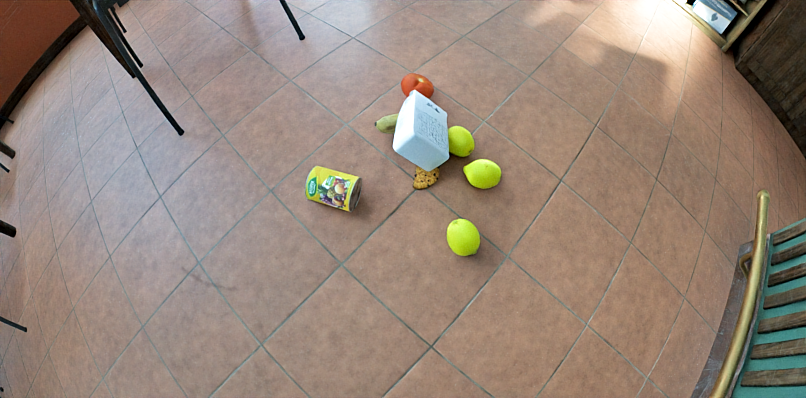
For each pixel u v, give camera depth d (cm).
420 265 63.8
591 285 61.9
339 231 66.3
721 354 48.1
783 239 43.9
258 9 98.7
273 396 52.4
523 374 55.0
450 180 71.2
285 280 61.9
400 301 60.9
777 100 85.7
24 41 76.5
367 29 91.7
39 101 89.6
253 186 70.0
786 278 37.3
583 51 91.8
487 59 87.1
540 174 72.3
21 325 47.9
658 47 99.0
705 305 58.3
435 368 55.8
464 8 97.6
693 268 62.6
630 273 62.8
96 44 102.2
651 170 74.0
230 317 58.3
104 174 71.2
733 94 93.9
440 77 83.4
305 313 59.5
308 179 62.5
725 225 67.5
